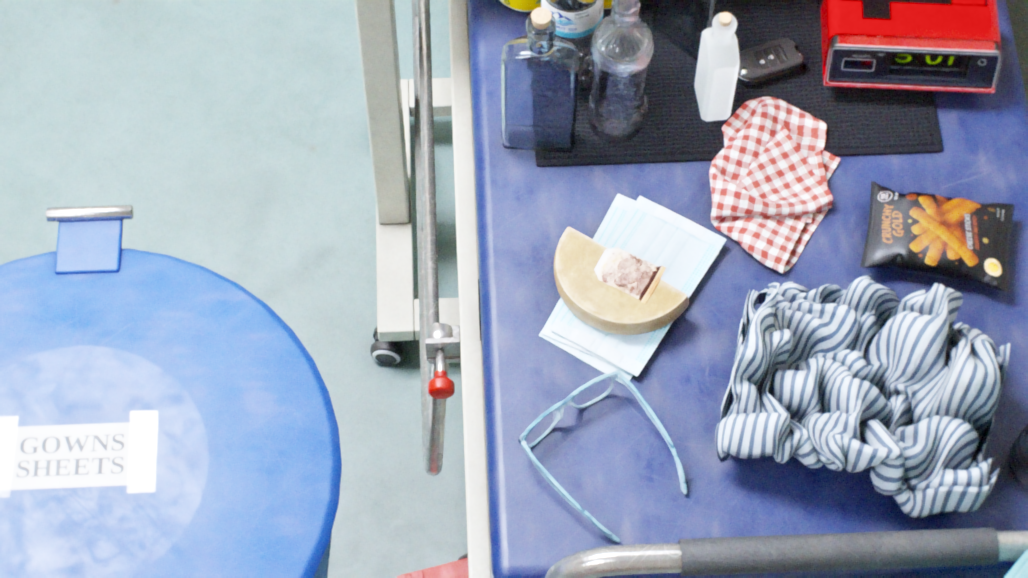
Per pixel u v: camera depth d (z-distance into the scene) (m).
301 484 1.718
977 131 1.987
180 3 3.080
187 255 2.853
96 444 1.730
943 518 1.780
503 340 1.874
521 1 2.049
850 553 1.611
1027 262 1.911
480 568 1.850
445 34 3.046
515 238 1.930
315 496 1.714
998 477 1.799
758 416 1.728
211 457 1.723
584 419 1.832
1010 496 1.790
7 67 3.021
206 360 1.774
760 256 1.903
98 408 1.748
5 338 1.787
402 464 2.685
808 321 1.803
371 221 2.879
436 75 3.007
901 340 1.764
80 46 3.040
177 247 2.860
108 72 3.015
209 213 2.888
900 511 1.784
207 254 2.853
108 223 1.848
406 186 2.666
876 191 1.926
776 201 1.929
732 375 1.796
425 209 2.305
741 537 1.622
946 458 1.736
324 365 2.762
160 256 1.837
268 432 1.740
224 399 1.754
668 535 1.774
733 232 1.918
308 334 2.787
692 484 1.798
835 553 1.611
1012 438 1.819
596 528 1.778
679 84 2.016
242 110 2.978
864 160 1.971
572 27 1.905
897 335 1.773
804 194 1.936
